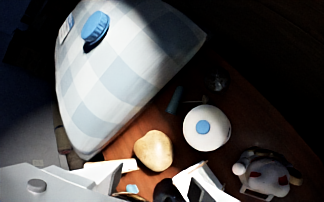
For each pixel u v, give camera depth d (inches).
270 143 8.21
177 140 11.94
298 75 10.51
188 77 12.82
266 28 9.48
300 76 10.28
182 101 12.58
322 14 3.98
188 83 12.68
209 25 22.14
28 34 64.67
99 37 10.06
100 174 3.08
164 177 11.67
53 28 74.91
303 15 5.11
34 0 66.67
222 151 9.84
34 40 63.79
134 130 14.59
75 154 53.95
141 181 12.71
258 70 19.50
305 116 13.83
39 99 66.70
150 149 10.48
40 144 52.05
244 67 23.34
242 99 9.96
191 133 7.48
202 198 3.45
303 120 14.89
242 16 11.16
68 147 53.42
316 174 5.97
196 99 11.94
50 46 74.45
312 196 5.67
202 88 11.88
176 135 12.10
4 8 59.81
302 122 15.48
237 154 9.22
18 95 56.96
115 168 3.93
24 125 51.07
